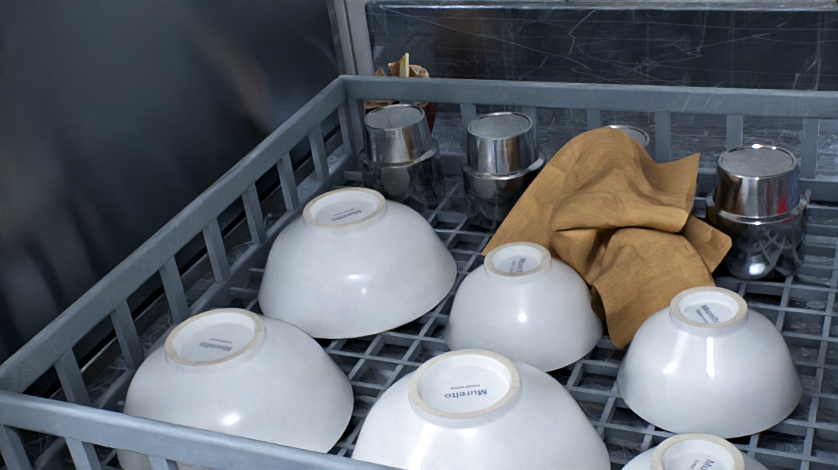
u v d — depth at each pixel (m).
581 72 1.063
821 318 0.730
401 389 0.626
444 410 0.597
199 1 0.905
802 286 0.760
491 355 0.623
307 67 1.078
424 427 0.588
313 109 0.959
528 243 0.749
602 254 0.773
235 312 0.701
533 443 0.580
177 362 0.659
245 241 0.953
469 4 1.079
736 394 0.630
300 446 0.657
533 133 0.872
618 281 0.703
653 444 0.649
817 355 0.711
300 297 0.784
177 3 0.878
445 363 0.628
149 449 0.587
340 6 1.157
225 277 0.855
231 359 0.655
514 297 0.714
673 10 0.994
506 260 0.747
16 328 0.750
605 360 0.736
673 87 0.885
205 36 0.917
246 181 0.869
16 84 0.728
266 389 0.655
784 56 0.974
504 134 0.863
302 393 0.664
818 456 0.629
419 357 0.767
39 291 0.767
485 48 1.093
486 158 0.865
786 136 0.995
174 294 0.795
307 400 0.665
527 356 0.710
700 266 0.724
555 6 1.040
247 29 0.974
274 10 1.012
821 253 0.804
